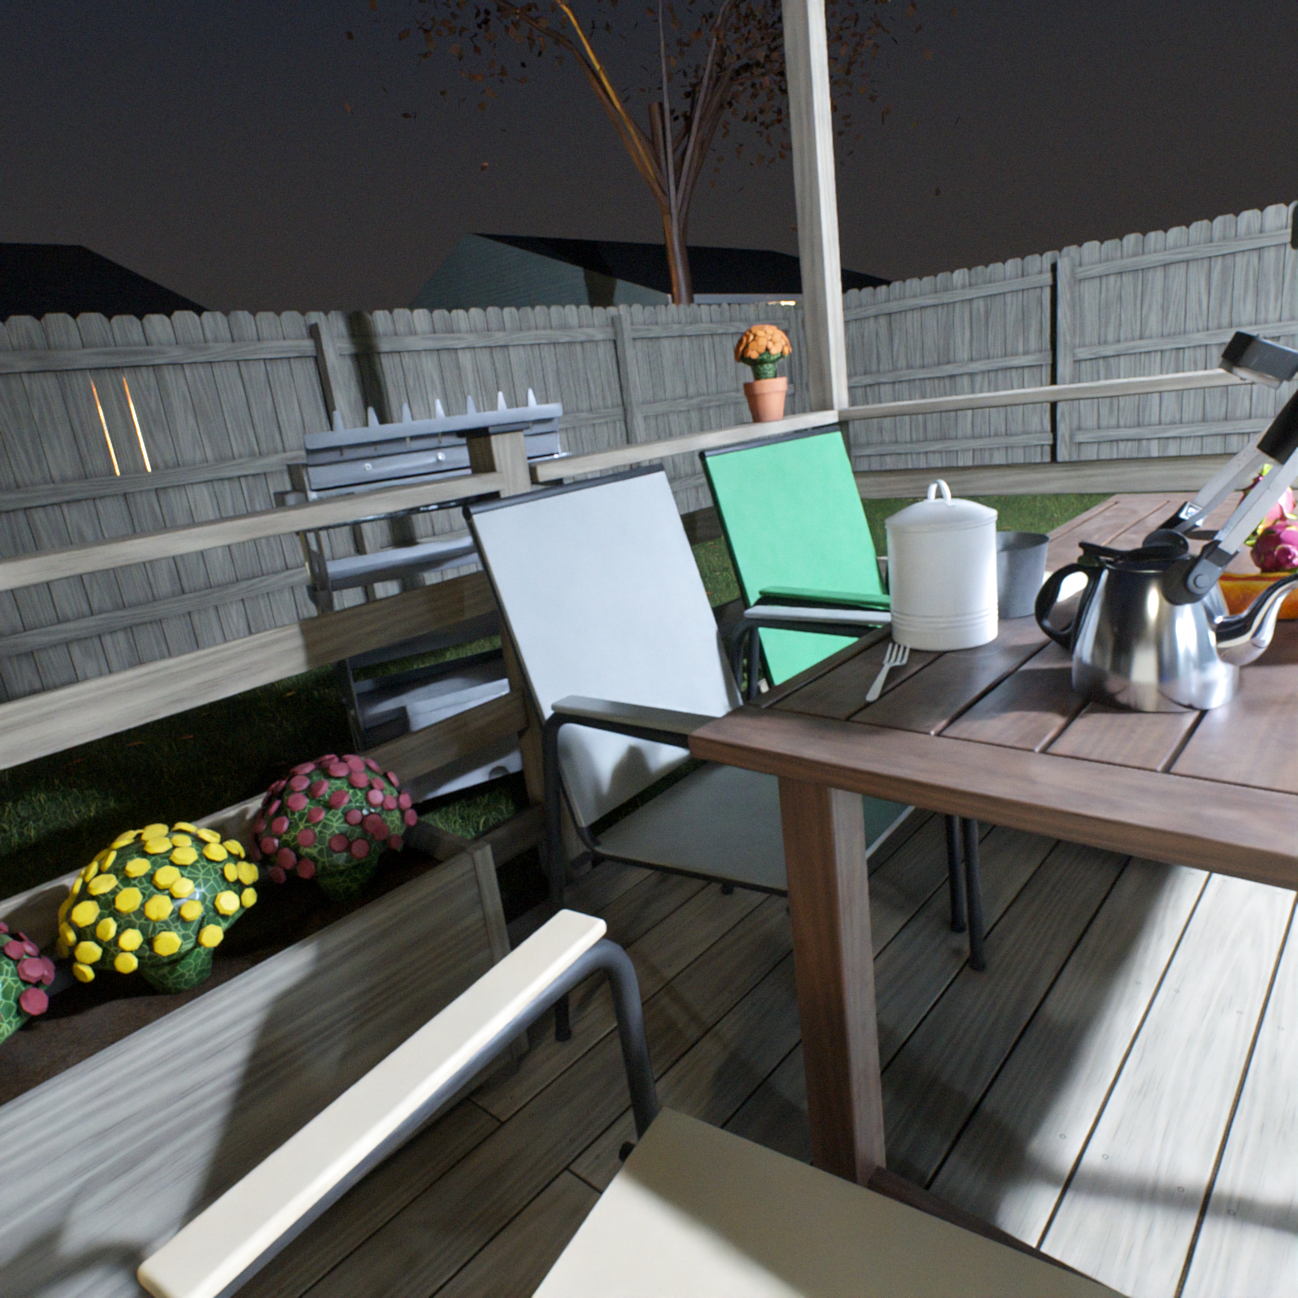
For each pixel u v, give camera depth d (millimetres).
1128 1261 1063
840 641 2098
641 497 1640
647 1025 1571
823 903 921
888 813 1316
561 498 1491
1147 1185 1155
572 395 6578
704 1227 707
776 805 1418
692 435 2279
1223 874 589
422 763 1774
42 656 4225
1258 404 6368
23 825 2839
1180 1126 1235
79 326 4215
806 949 956
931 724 836
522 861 2171
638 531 1617
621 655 1526
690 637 1668
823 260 2638
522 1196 1260
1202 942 1599
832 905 913
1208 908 1690
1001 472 2500
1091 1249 1083
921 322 7808
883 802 1355
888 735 823
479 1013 636
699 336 7600
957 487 2597
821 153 2570
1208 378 2068
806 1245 680
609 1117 1379
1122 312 6766
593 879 2080
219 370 4705
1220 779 666
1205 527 1509
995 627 1054
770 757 825
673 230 10675
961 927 1708
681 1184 746
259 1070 1155
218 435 4731
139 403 4433
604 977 1719
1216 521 1544
